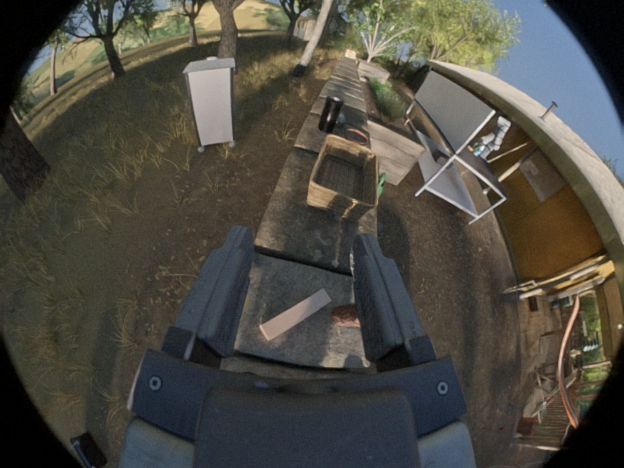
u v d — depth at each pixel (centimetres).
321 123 89.8
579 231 88.1
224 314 6.5
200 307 5.6
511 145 239.6
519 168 223.7
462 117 126.6
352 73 221.0
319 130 93.8
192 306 5.5
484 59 416.0
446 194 195.3
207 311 5.6
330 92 136.2
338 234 63.4
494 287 176.2
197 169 147.0
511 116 197.5
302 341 44.2
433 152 240.1
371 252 9.2
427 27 438.4
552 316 216.3
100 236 84.6
